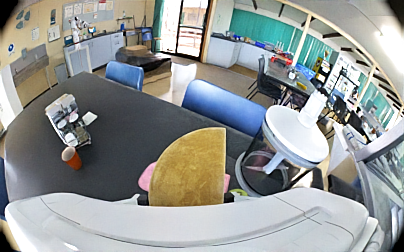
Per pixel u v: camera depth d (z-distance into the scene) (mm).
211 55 3500
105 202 66
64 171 278
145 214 61
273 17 3138
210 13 2705
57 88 608
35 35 729
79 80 709
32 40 720
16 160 181
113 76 829
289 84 1288
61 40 1488
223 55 3364
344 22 1026
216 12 2766
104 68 2737
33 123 348
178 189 111
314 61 3347
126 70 764
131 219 54
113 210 59
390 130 126
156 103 606
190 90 692
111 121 477
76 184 268
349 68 2265
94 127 437
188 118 561
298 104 1632
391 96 1435
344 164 341
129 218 54
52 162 278
